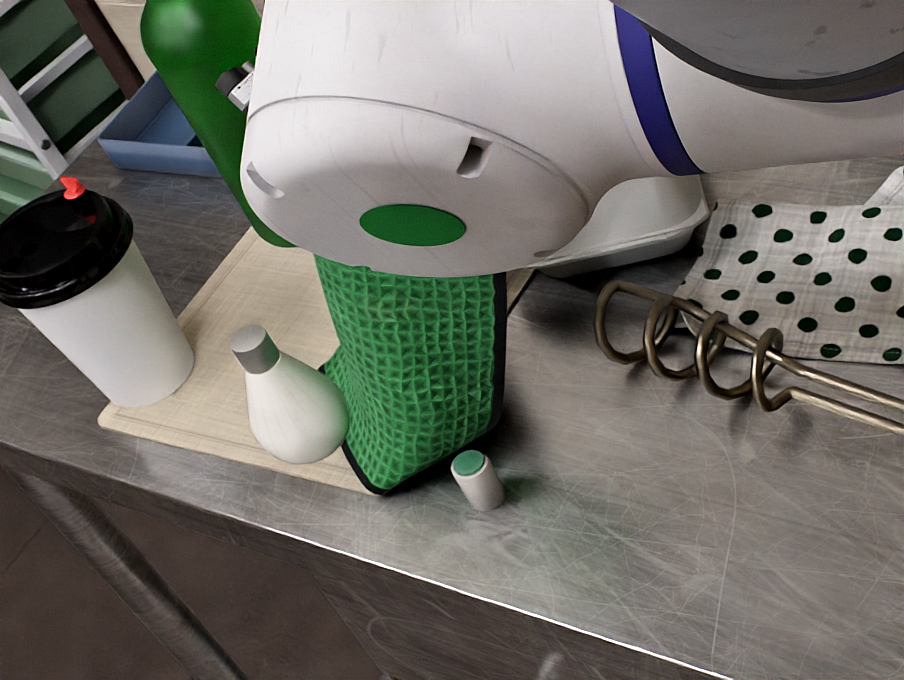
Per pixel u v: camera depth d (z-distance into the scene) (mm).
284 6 451
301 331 1038
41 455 1043
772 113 412
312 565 938
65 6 1866
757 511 824
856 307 893
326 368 997
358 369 884
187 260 1137
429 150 419
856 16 291
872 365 865
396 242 473
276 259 1100
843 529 799
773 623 775
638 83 415
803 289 911
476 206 444
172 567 2124
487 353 873
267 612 2015
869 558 782
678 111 418
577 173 436
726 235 962
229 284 1097
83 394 1071
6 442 1063
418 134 417
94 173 1258
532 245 467
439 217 453
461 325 859
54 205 987
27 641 2117
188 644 1405
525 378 945
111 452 1021
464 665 958
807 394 839
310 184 439
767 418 864
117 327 981
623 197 937
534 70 422
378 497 918
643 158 438
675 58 408
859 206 935
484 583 849
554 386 933
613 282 913
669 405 893
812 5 273
